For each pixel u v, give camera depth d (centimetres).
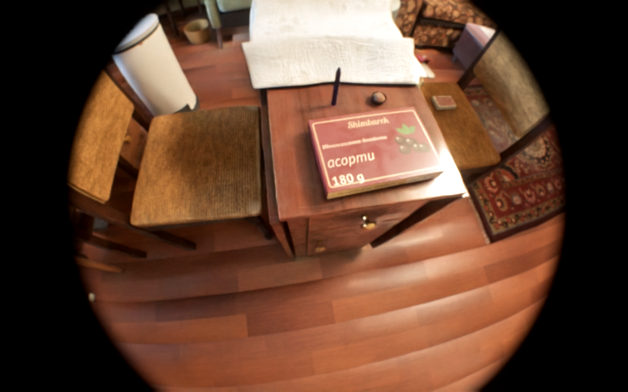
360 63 48.2
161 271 100.4
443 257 109.9
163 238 80.1
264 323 95.0
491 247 113.0
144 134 128.0
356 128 39.9
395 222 59.1
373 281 104.2
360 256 108.4
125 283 96.6
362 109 46.0
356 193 38.5
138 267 100.1
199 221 66.1
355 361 90.7
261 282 101.6
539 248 113.7
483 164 77.4
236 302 97.6
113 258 100.6
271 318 95.9
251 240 108.7
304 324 95.7
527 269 108.7
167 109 122.9
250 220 73.5
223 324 93.7
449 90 89.4
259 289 100.3
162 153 70.5
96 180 50.1
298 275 103.6
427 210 54.1
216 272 102.1
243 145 73.4
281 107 45.1
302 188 38.4
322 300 99.9
